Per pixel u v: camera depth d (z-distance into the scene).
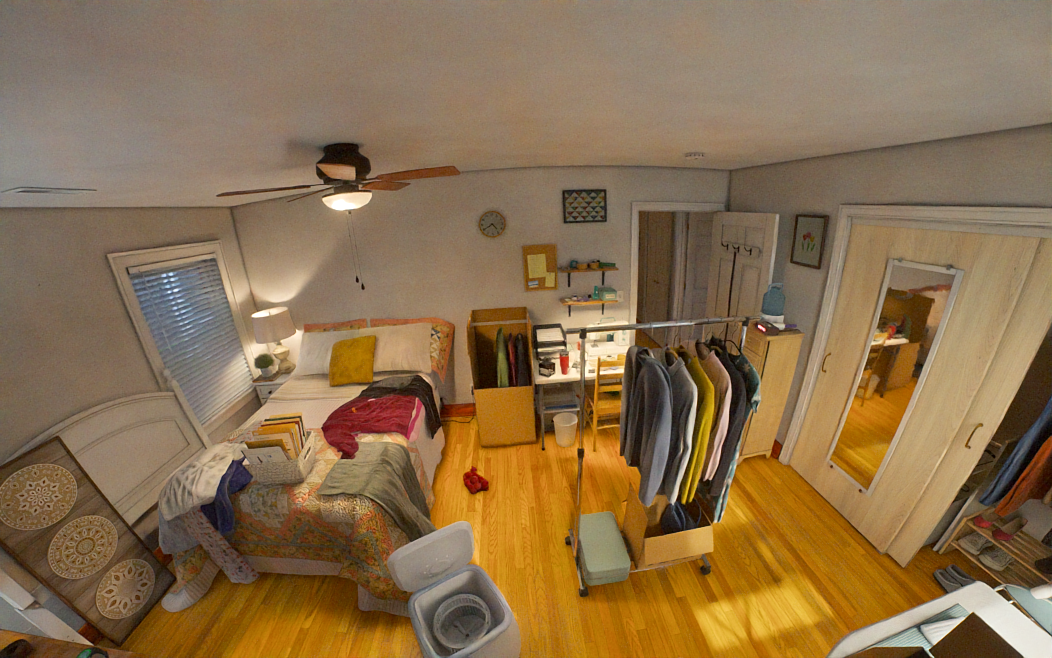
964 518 1.412
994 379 1.126
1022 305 1.011
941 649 0.306
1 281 1.143
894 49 0.569
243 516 1.578
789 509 2.088
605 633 1.519
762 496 2.245
